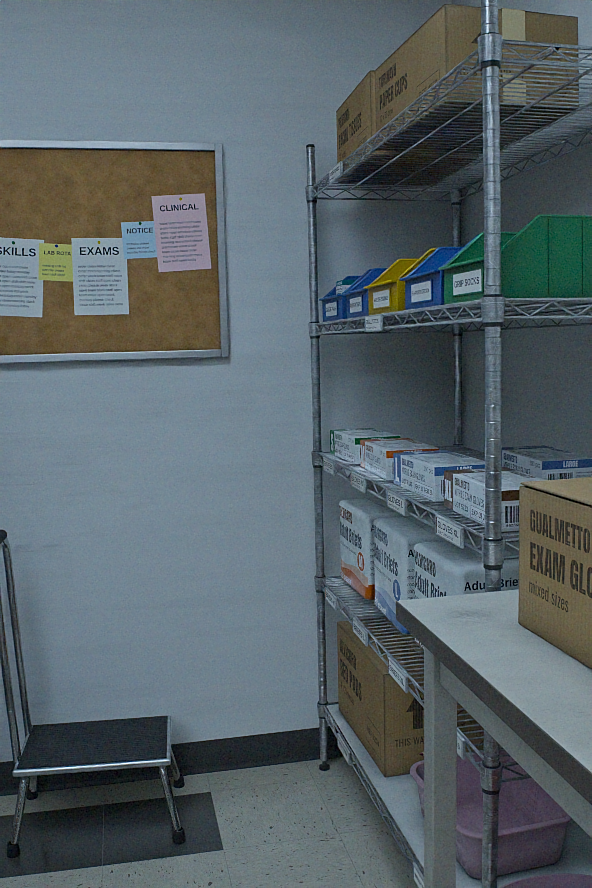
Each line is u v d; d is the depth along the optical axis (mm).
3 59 2259
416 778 1864
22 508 2387
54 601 2432
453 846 1243
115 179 2339
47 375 2367
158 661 2514
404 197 2534
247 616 2558
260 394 2500
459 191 2464
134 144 2333
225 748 2580
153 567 2483
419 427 2615
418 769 1920
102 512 2436
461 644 1061
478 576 1681
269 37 2403
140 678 2507
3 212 2285
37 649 2434
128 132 2348
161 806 2378
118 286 2368
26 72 2275
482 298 1273
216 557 2520
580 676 946
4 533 2227
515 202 2179
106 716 2496
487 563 1310
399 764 2103
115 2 2305
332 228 2497
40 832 2249
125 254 2363
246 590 2549
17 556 2397
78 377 2385
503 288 1314
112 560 2456
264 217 2452
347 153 2233
